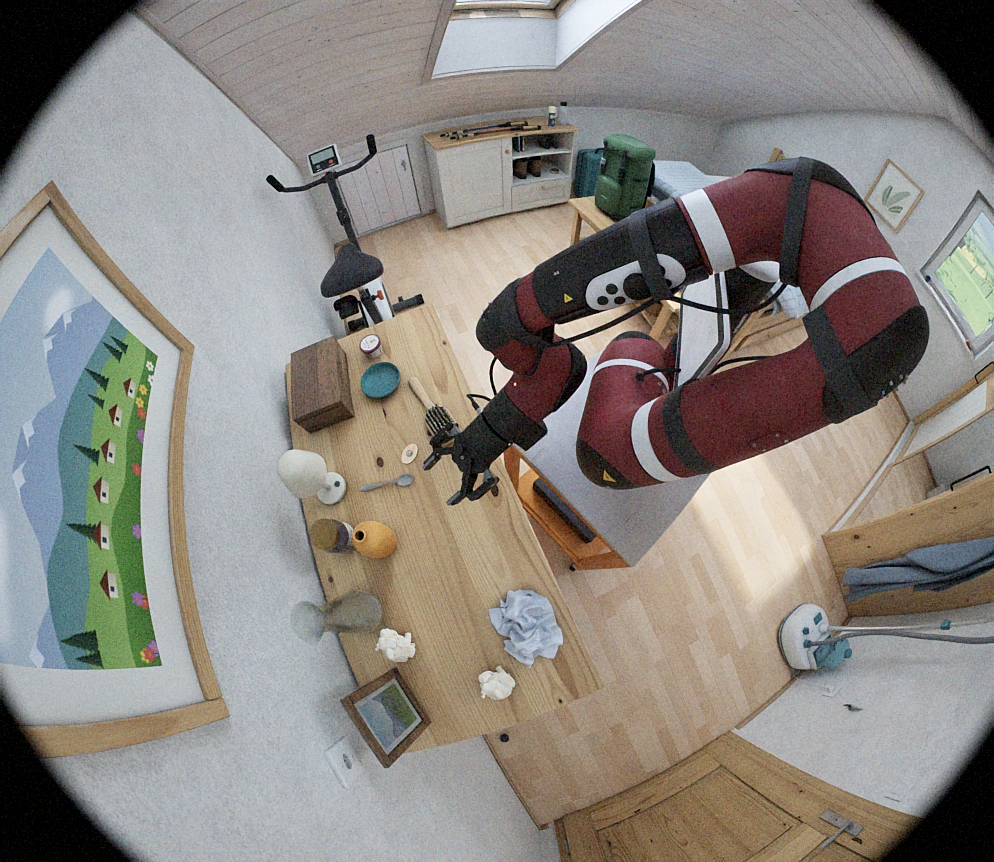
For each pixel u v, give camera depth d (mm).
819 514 1517
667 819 683
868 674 713
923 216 871
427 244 2406
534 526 1584
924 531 730
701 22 601
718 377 294
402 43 757
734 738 1001
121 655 144
